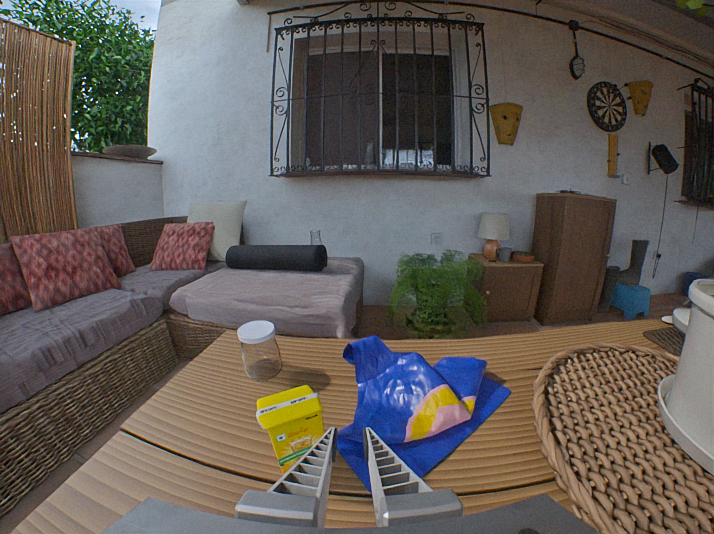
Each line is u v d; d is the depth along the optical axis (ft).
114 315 2.287
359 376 1.176
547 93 4.778
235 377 1.160
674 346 1.038
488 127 4.719
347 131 5.907
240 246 4.476
